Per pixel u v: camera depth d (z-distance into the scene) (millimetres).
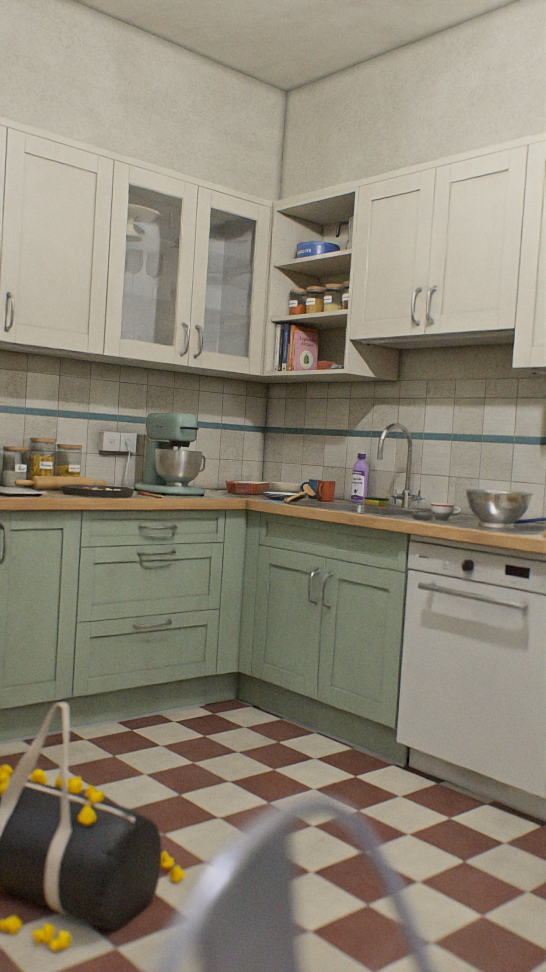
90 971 1834
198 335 3805
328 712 3435
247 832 631
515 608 2679
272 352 4060
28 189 3250
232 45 3983
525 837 2620
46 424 3709
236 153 4287
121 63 3832
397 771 3099
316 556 3411
